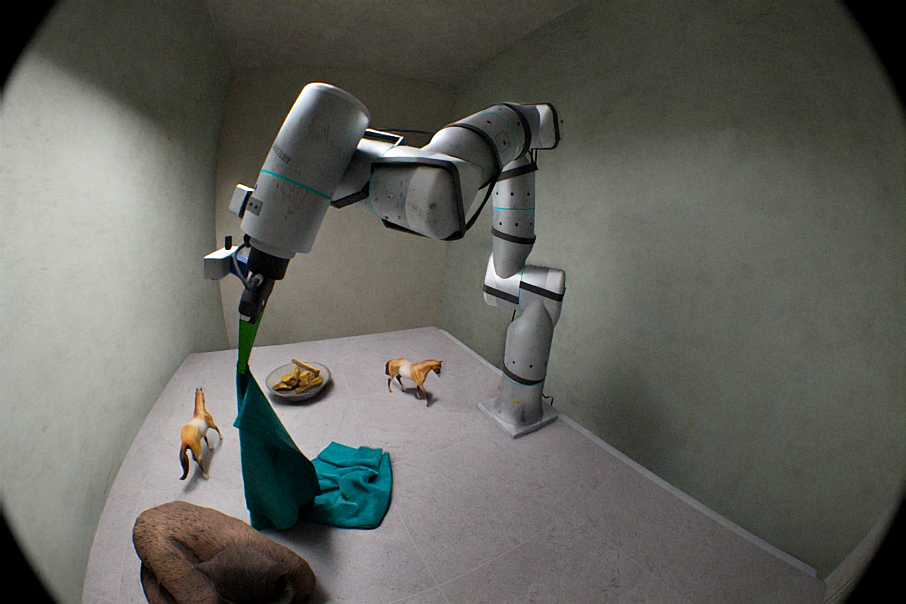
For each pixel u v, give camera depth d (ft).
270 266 0.956
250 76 4.108
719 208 1.905
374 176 0.998
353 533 1.322
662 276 2.638
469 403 2.853
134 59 0.871
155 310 2.371
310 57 4.304
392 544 1.288
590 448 2.121
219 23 2.201
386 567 1.126
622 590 0.845
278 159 0.810
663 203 2.500
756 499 1.280
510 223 2.078
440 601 0.941
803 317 1.160
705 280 2.162
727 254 1.903
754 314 1.667
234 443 1.822
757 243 1.580
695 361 2.287
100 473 0.764
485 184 1.323
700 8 1.137
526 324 2.275
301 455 1.359
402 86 5.820
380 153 1.009
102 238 1.252
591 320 3.634
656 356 2.747
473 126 1.137
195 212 3.635
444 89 6.298
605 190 3.193
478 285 6.209
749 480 1.442
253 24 2.634
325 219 5.953
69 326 0.797
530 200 2.024
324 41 3.817
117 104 0.948
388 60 4.919
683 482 2.210
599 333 3.520
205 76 2.720
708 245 2.089
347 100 0.822
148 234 2.161
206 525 0.773
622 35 2.240
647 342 2.860
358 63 4.918
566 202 3.824
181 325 3.124
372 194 1.032
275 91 4.535
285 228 0.883
